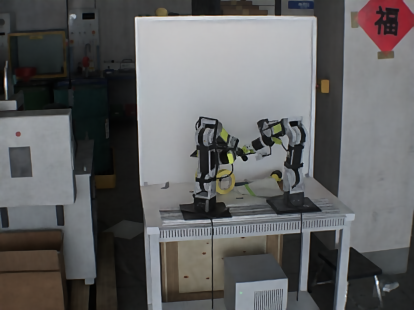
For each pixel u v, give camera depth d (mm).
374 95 3610
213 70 2964
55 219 3447
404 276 3896
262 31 2954
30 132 3048
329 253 3605
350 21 3476
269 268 2944
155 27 2873
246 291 2807
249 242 3401
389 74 3595
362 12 3473
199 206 2498
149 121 2976
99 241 4329
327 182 3915
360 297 3633
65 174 3129
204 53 2938
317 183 3040
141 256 4355
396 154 3729
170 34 2892
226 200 2788
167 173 3052
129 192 5924
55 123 3059
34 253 3058
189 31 2902
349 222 2592
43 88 6037
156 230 2455
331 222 2534
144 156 3014
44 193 3134
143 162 3020
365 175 3726
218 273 3416
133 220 5123
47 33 8546
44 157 3090
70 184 3146
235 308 2822
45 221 3440
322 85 3792
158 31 2879
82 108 5872
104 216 5223
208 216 2453
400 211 3833
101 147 6078
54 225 3454
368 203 3776
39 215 3426
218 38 2931
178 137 3017
